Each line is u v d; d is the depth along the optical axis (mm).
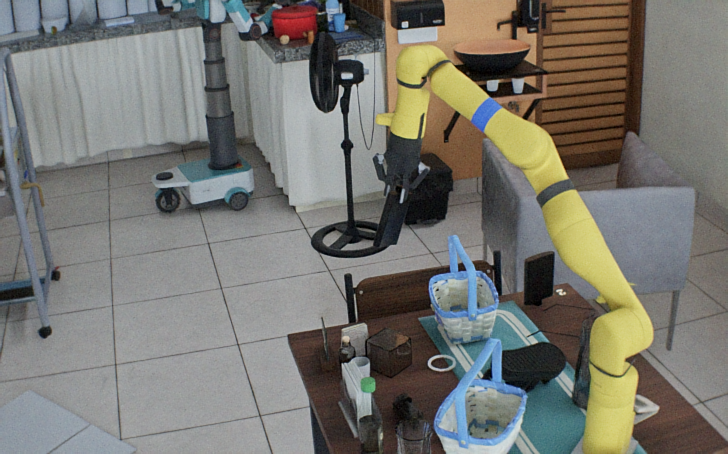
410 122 1868
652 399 1850
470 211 4697
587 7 4789
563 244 1613
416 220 4571
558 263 3098
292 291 3959
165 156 5772
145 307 3871
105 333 3667
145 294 3985
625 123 5165
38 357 3494
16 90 3648
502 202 3254
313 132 4617
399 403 1838
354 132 4671
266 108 5000
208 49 4597
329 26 4695
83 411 3137
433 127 4721
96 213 4916
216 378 3329
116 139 5646
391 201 1963
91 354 3511
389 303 2333
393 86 4562
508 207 3154
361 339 2081
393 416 1861
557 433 1765
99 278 4153
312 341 2161
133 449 2906
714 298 3685
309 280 4051
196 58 5551
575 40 4847
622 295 1582
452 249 2176
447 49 4561
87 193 5219
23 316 3822
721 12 4105
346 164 4245
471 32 4559
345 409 1873
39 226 3992
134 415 3112
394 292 2329
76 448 2915
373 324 2225
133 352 3520
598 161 5219
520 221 3029
